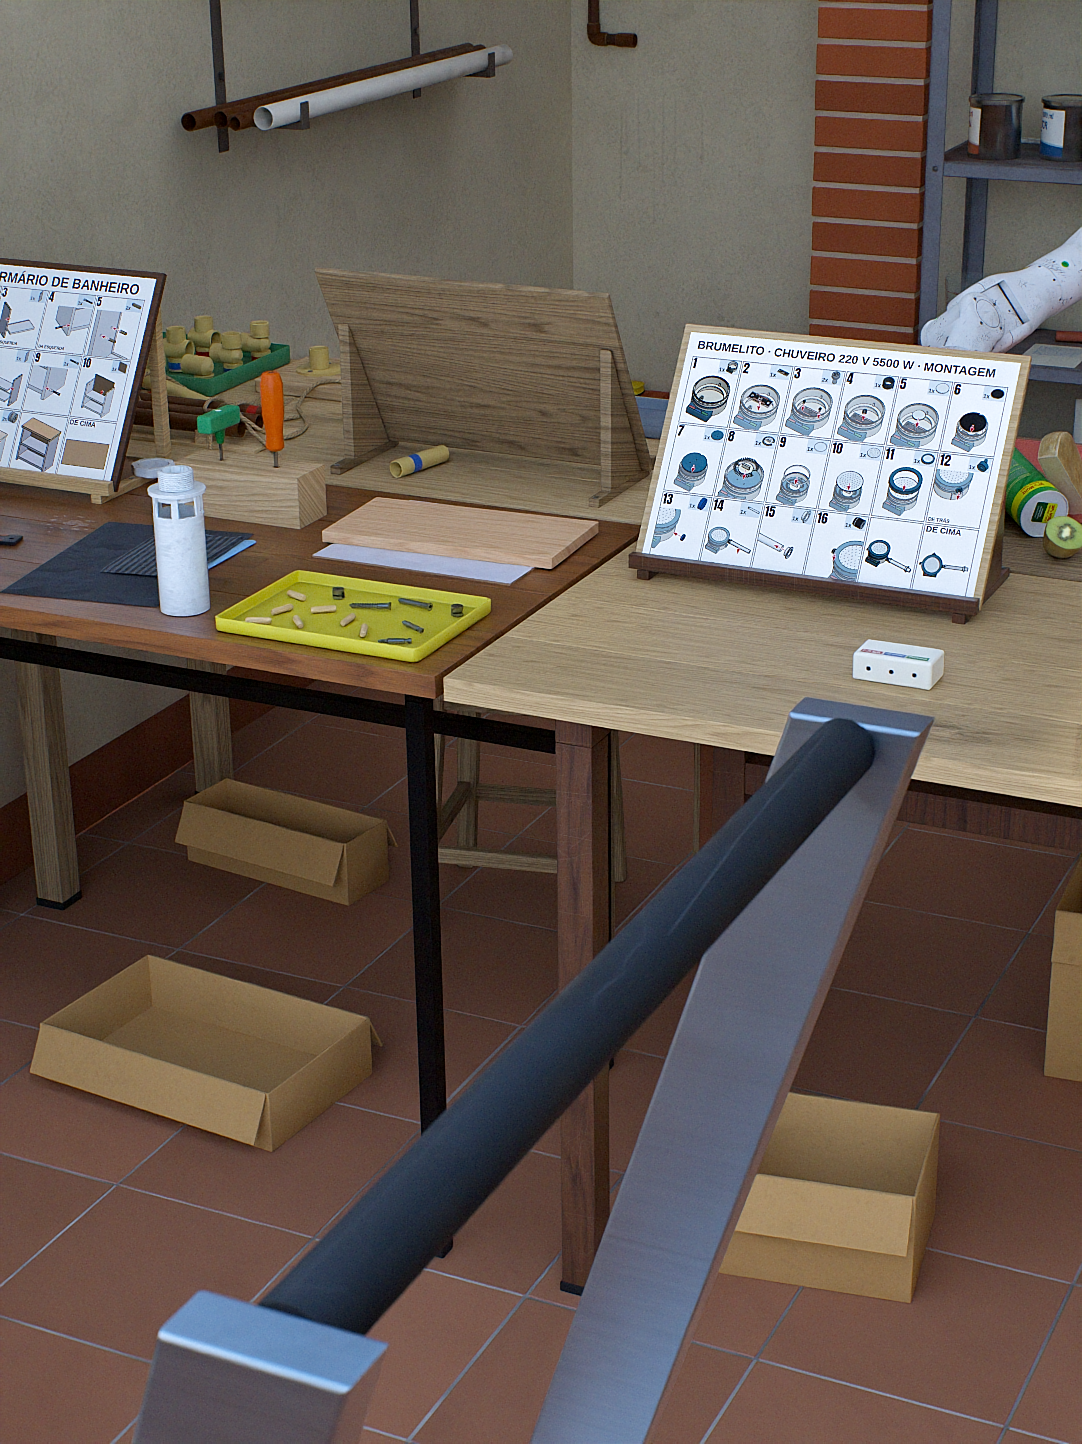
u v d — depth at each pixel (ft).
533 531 10.313
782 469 9.778
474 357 11.047
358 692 15.982
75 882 13.147
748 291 18.315
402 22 15.924
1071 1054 11.278
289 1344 1.806
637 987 2.330
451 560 10.124
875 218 17.284
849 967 12.380
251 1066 11.510
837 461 9.698
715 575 9.752
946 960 12.436
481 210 17.336
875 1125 10.236
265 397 10.508
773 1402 9.186
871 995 12.112
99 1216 10.390
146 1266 10.049
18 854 13.498
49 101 12.739
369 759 14.945
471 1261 10.053
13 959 12.574
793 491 9.742
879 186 17.208
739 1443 8.970
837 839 2.973
